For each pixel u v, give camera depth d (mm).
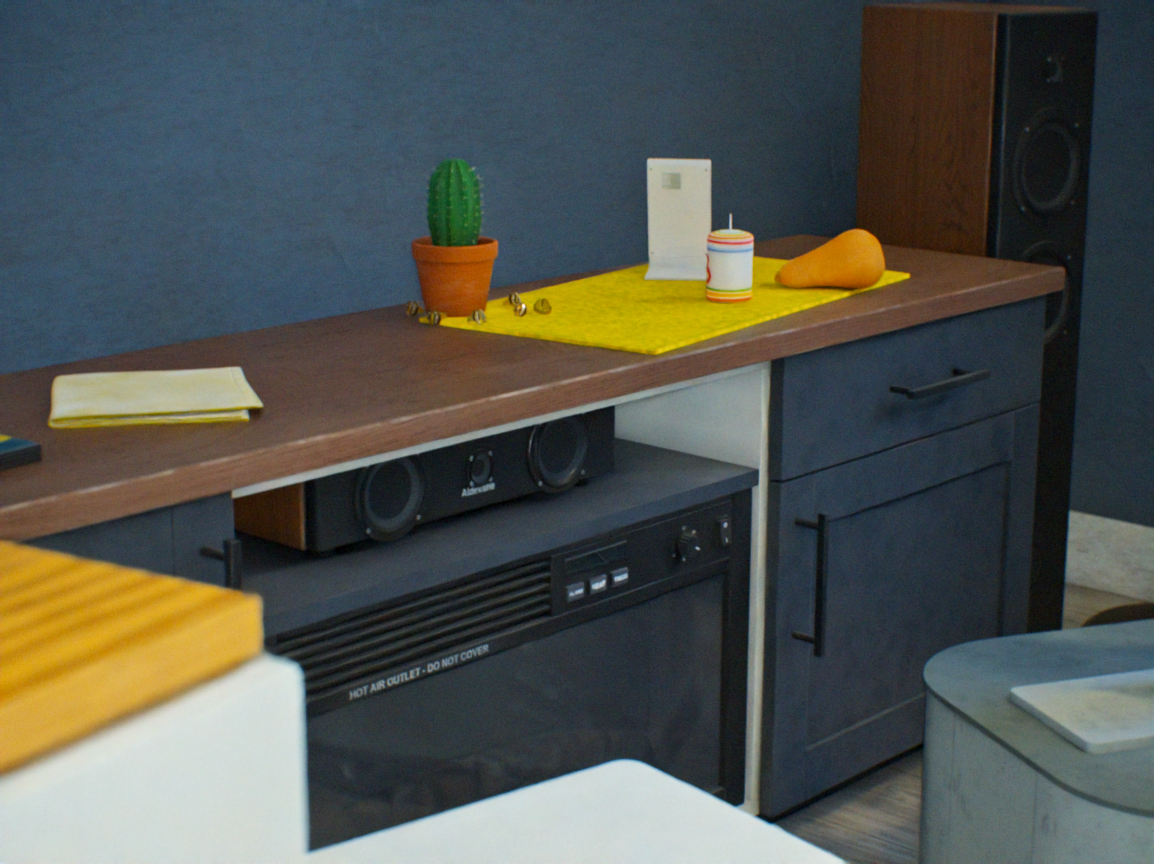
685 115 2756
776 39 2872
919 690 2478
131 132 2118
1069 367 2808
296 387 1858
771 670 2240
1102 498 3272
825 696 2330
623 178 2686
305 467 1675
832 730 2353
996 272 2485
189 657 732
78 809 662
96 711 694
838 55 2984
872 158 2808
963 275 2462
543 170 2574
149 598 760
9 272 2039
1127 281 3176
